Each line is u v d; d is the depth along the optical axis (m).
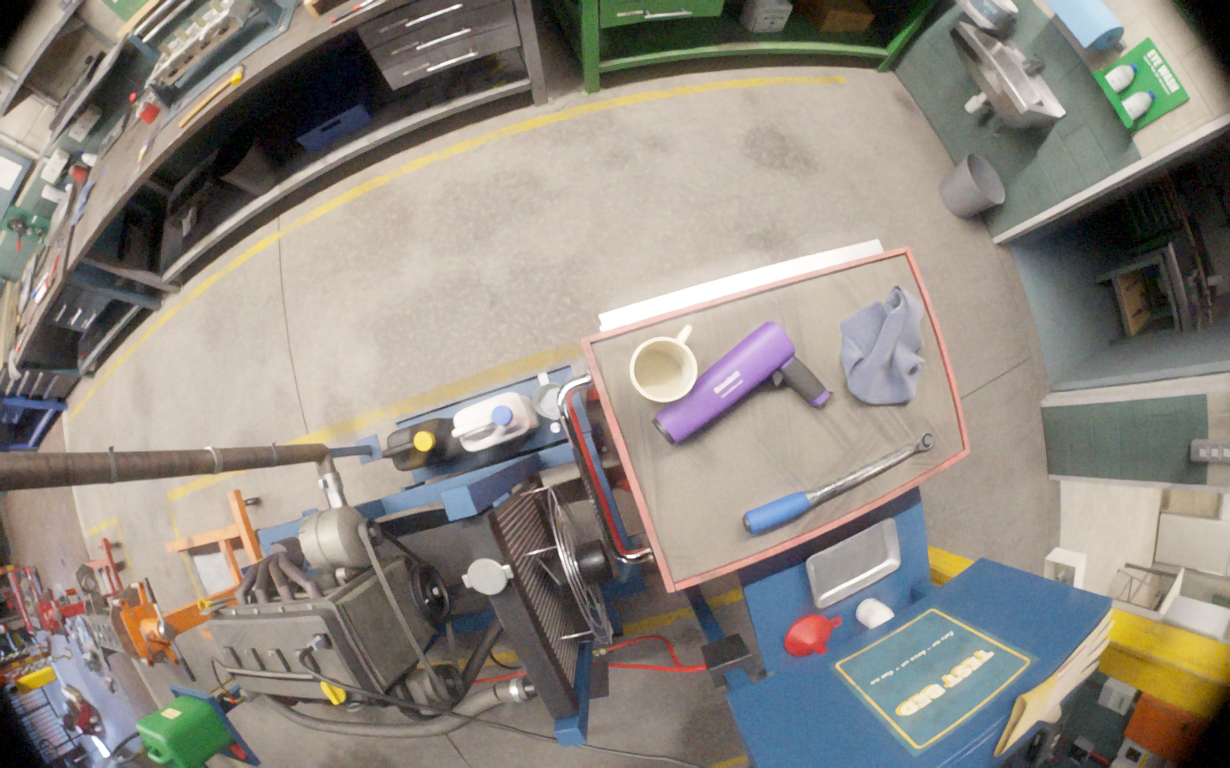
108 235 1.137
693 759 1.522
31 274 0.746
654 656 1.563
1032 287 1.671
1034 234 1.695
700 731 1.535
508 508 0.783
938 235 1.678
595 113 1.700
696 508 0.704
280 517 1.587
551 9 1.659
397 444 1.241
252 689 0.552
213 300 1.649
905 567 0.828
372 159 1.689
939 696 0.362
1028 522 1.590
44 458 0.221
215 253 1.665
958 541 1.589
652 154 1.687
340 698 0.540
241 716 1.486
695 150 1.690
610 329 0.712
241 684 0.552
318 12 0.778
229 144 1.241
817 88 1.724
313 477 1.601
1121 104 0.433
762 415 0.713
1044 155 1.055
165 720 0.378
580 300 1.647
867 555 0.820
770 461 0.709
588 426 1.454
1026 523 1.590
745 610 1.576
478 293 1.648
